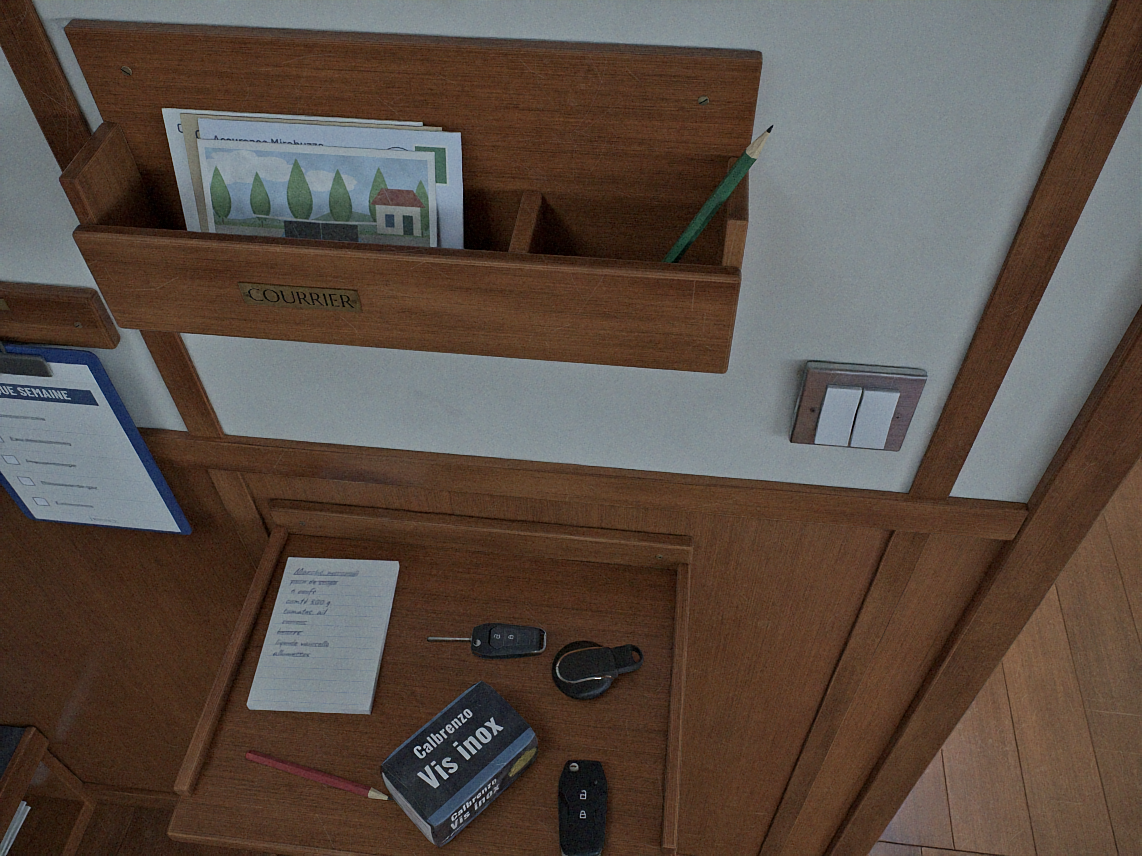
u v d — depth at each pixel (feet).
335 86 1.860
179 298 2.008
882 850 5.362
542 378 2.473
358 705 2.689
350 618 2.867
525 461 2.730
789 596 3.111
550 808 2.528
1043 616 6.285
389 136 1.899
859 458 2.560
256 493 3.031
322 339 2.050
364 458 2.763
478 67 1.794
